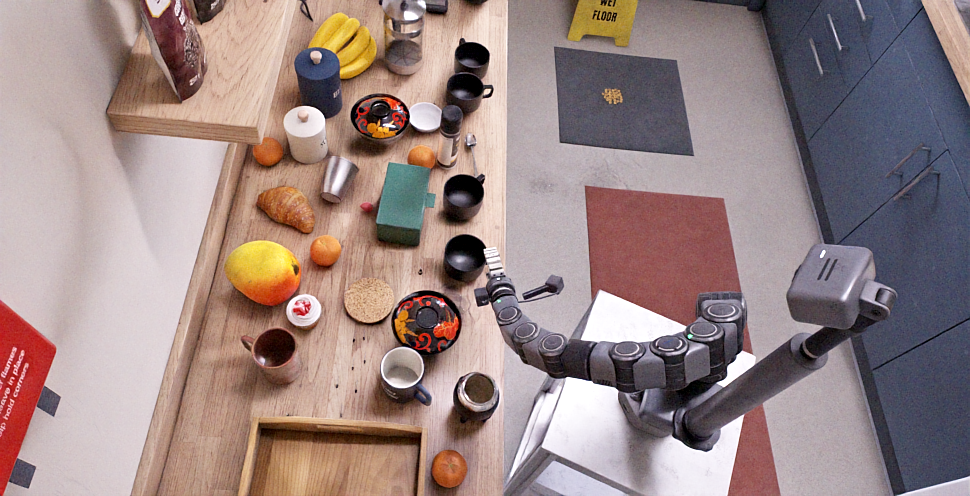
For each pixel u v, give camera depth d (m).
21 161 0.695
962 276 1.873
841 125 2.485
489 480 1.167
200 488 1.108
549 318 2.345
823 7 2.665
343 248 1.366
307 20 1.681
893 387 2.106
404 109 1.488
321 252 1.299
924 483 1.949
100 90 0.847
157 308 1.087
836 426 2.264
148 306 1.051
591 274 2.450
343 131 1.517
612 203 2.623
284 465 1.132
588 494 1.805
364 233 1.389
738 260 2.562
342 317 1.289
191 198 1.203
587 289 2.421
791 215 2.703
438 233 1.410
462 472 1.126
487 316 1.326
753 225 2.655
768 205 2.715
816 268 0.764
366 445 1.165
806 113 2.725
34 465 0.765
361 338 1.272
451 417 1.216
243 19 0.972
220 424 1.163
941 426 1.904
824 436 2.241
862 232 2.316
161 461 1.106
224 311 1.268
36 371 0.684
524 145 2.727
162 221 1.079
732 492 2.105
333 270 1.338
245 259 1.209
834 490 2.152
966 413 1.822
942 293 1.939
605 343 0.907
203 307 1.259
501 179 1.500
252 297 1.224
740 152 2.844
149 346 1.067
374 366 1.247
